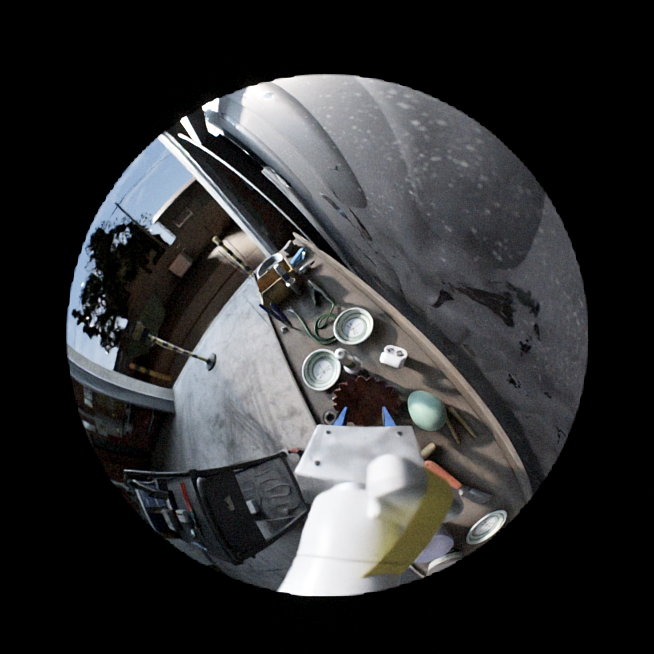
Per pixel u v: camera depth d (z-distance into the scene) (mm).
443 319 258
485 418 181
